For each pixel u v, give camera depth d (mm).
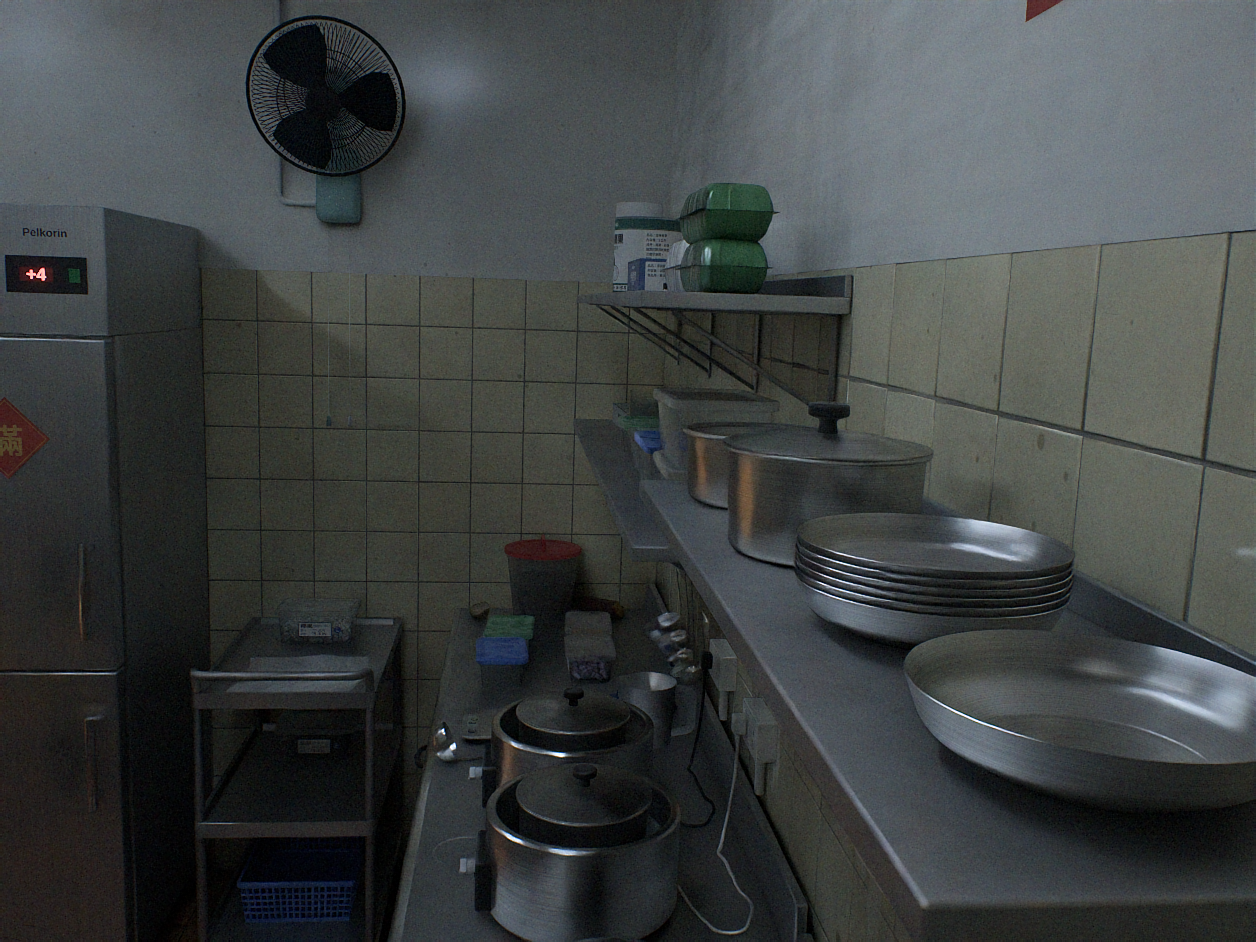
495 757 1967
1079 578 833
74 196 3058
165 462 2832
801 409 1700
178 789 2997
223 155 3080
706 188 1503
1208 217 704
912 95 1243
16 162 3030
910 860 452
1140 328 779
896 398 1277
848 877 1422
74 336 2459
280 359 3181
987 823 487
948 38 1141
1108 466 818
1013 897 426
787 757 1747
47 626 2493
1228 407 681
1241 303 671
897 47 1295
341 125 3011
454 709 2505
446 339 3218
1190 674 606
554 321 3241
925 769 543
